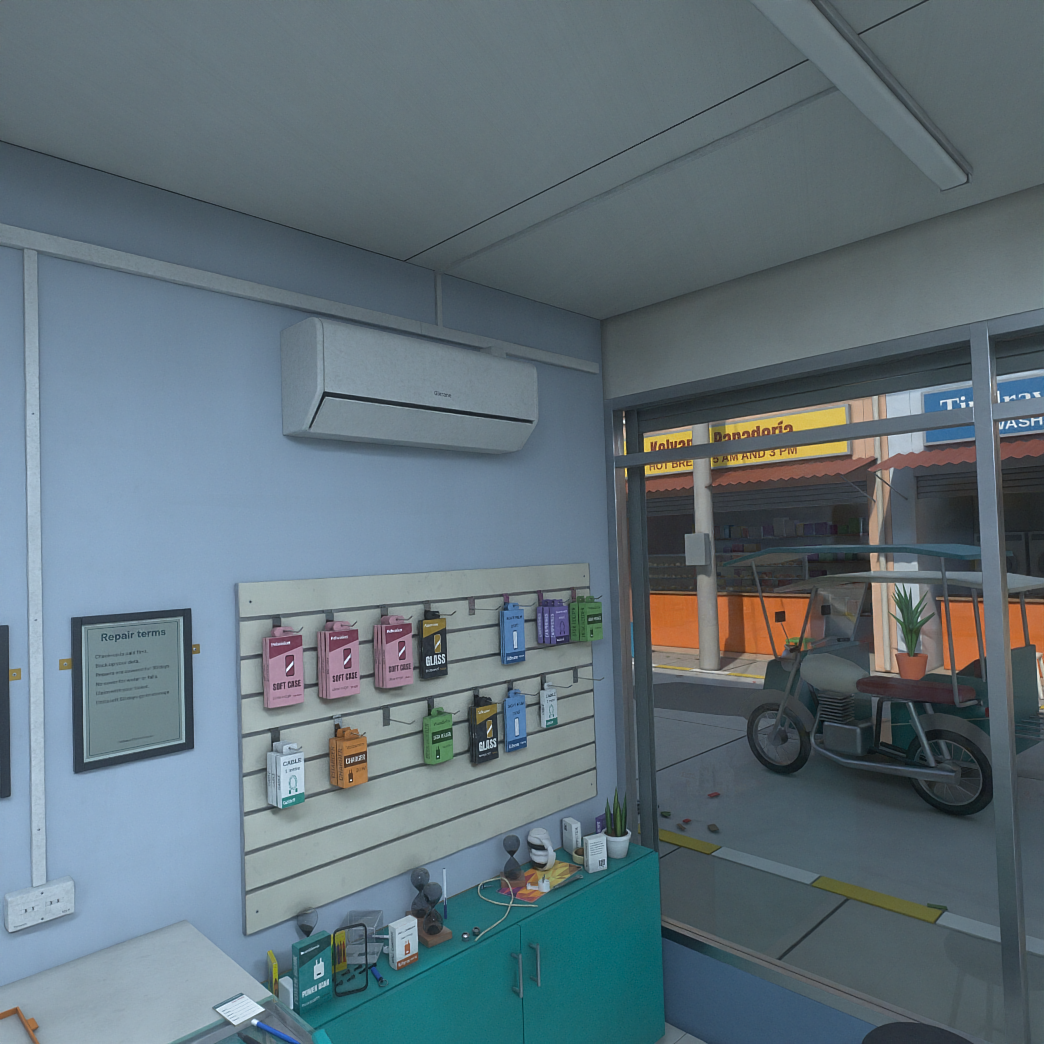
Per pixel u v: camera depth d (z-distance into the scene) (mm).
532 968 2231
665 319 2848
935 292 2182
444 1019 1996
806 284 2456
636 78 1487
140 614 1772
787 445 2505
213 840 1886
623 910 2542
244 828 1924
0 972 1566
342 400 1980
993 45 1422
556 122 1632
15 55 1358
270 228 2068
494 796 2529
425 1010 1954
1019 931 2044
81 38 1320
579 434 2951
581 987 2378
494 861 2541
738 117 1635
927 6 1311
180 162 1744
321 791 2095
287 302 2067
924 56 1448
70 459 1699
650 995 2626
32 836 1604
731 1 1283
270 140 1664
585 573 2910
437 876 2371
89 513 1722
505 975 2155
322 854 2074
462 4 1269
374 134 1654
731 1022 2658
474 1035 2065
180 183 1841
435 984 1980
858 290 2338
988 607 2089
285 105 1537
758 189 1974
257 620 1973
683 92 1538
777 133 1705
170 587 1840
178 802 1831
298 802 1934
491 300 2647
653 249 2352
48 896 1602
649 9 1296
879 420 2294
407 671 2213
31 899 1580
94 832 1700
